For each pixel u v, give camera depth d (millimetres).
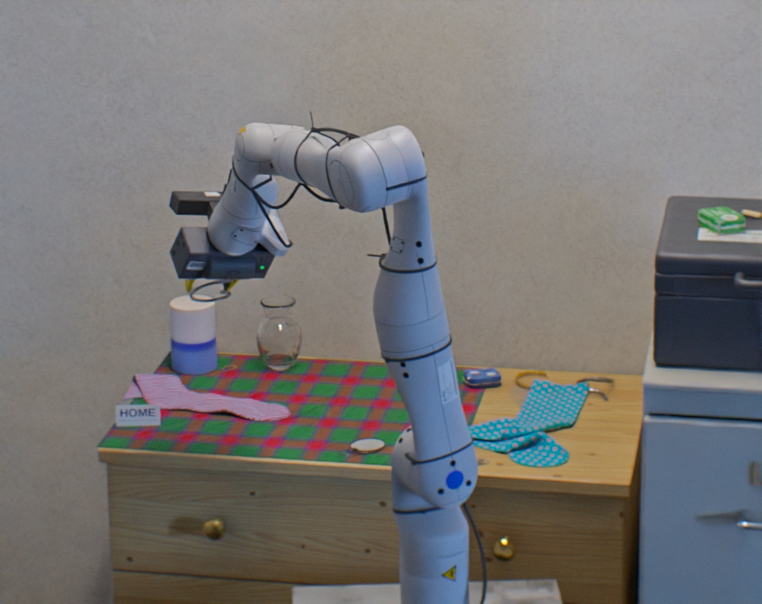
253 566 3422
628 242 3641
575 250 3662
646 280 3651
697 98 3562
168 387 3633
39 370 3901
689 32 3539
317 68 3671
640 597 3147
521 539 3327
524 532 3323
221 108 3720
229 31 3684
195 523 3424
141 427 3492
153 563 3454
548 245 3668
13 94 3785
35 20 3745
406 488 2993
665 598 3118
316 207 3730
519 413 3518
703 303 3060
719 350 3072
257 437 3447
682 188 3602
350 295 3756
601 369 3703
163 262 3807
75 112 3771
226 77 3705
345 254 3740
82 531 3961
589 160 3621
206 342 3700
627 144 3602
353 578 3395
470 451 2936
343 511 3371
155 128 3750
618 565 3307
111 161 3780
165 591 3462
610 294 3668
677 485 3074
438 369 2884
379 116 3670
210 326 3701
